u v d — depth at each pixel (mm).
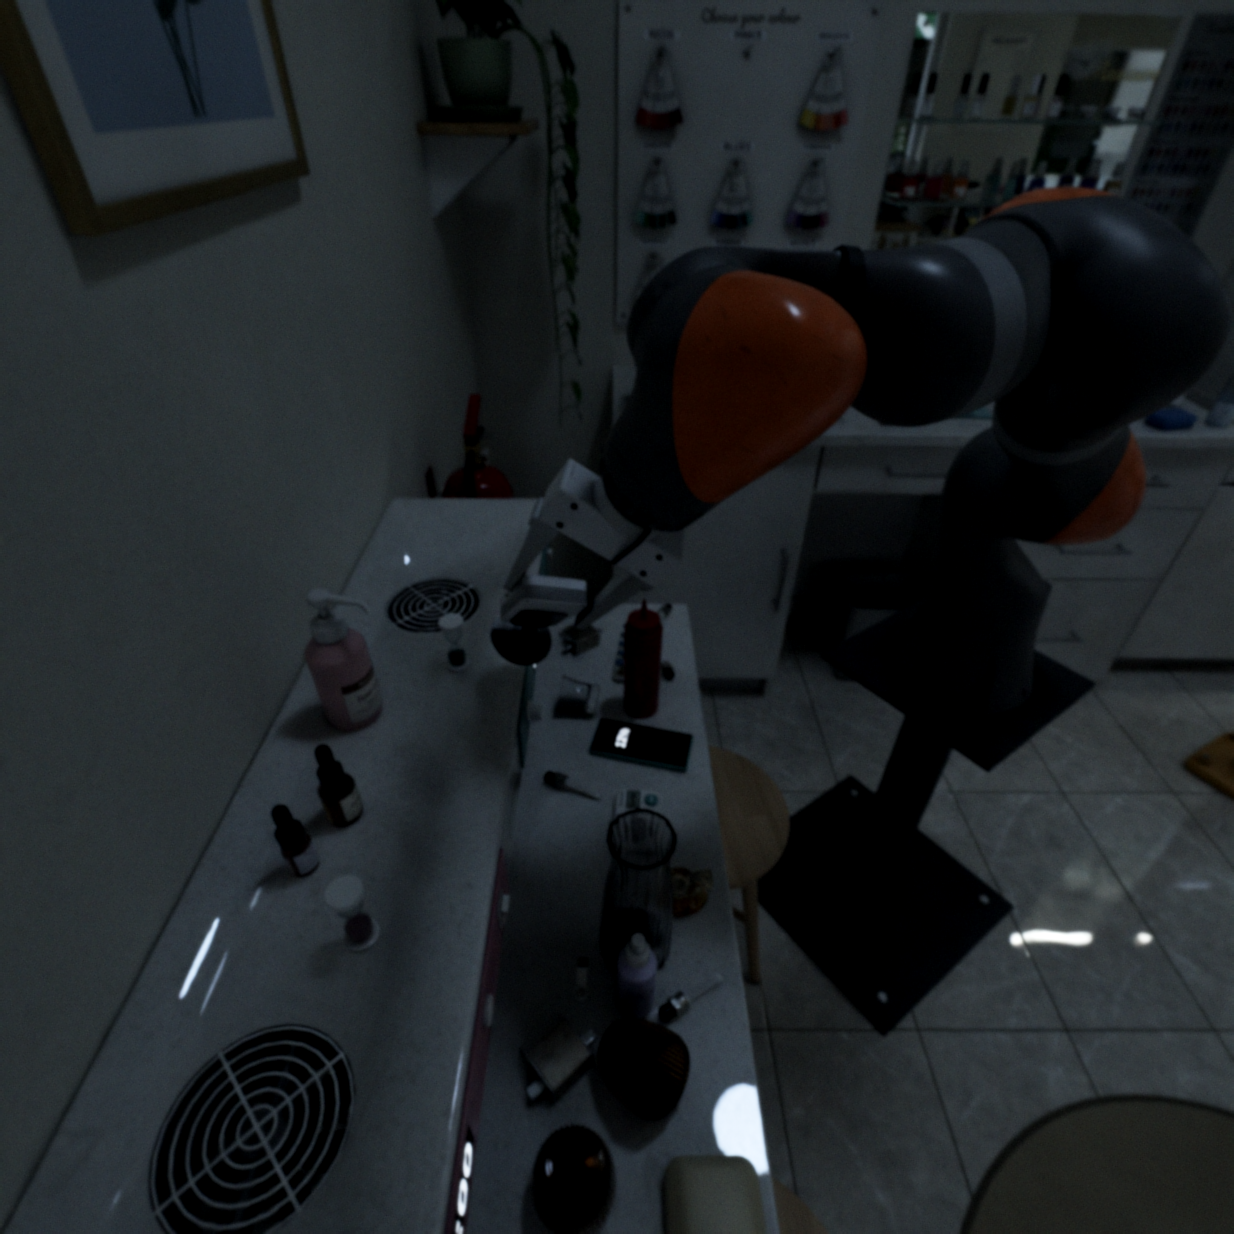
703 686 2189
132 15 515
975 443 993
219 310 653
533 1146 636
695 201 1695
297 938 563
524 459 2136
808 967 1504
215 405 647
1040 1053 1373
